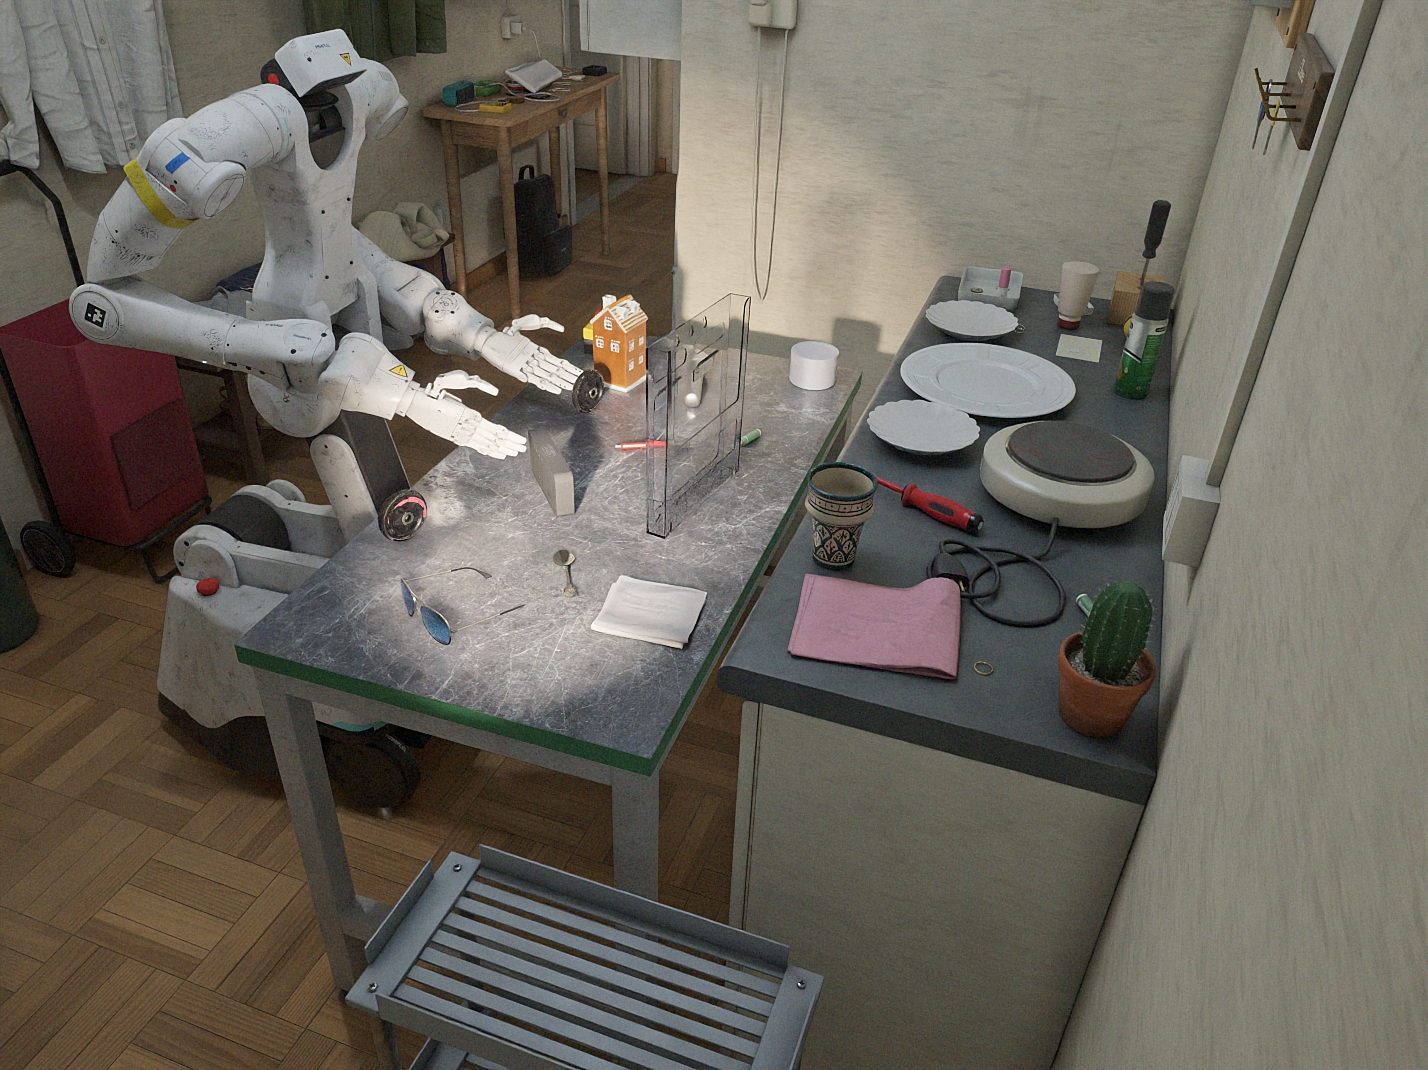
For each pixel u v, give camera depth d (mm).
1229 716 783
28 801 2138
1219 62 1875
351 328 1928
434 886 1256
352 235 1974
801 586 1270
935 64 2033
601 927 1224
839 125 2150
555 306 4353
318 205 1699
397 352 3552
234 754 2126
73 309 1578
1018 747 1071
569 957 1191
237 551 2090
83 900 1950
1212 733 828
